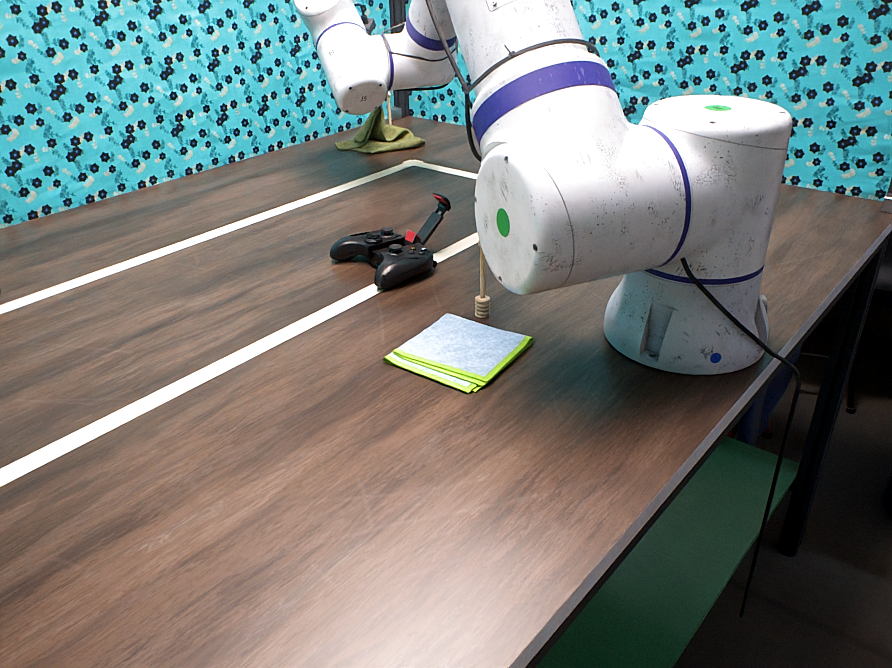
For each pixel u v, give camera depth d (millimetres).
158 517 706
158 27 1474
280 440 805
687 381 893
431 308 1066
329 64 1408
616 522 691
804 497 1705
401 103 2017
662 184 776
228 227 1349
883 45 1320
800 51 1405
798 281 1124
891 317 2629
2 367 944
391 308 1067
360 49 1402
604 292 1102
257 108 1706
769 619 1638
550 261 752
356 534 683
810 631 1610
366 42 1413
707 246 842
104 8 1386
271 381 907
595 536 676
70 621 603
